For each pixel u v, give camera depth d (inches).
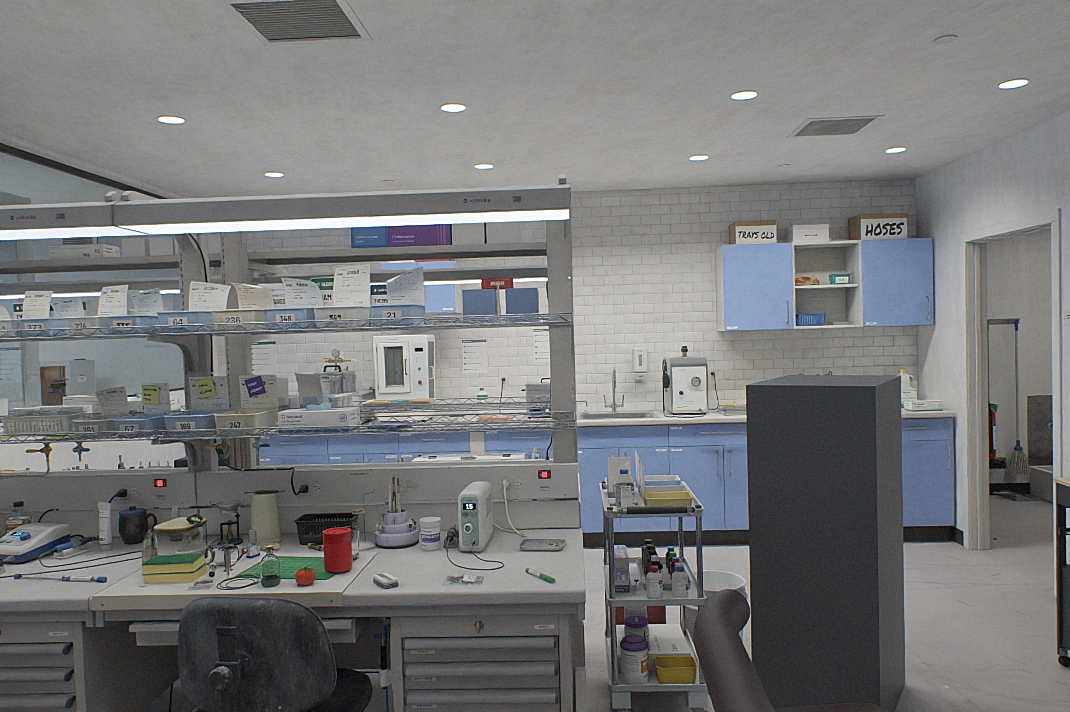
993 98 152.38
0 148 156.73
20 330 102.32
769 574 119.50
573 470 110.38
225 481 112.52
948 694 128.34
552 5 102.89
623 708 118.95
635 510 113.80
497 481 110.89
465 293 129.42
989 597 172.58
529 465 110.63
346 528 94.43
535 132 167.64
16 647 88.82
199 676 81.58
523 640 86.38
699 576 117.57
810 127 170.15
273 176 203.70
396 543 103.36
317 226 99.82
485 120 157.08
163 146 169.96
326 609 87.40
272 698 80.15
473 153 185.27
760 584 120.31
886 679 116.37
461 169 202.70
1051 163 169.00
